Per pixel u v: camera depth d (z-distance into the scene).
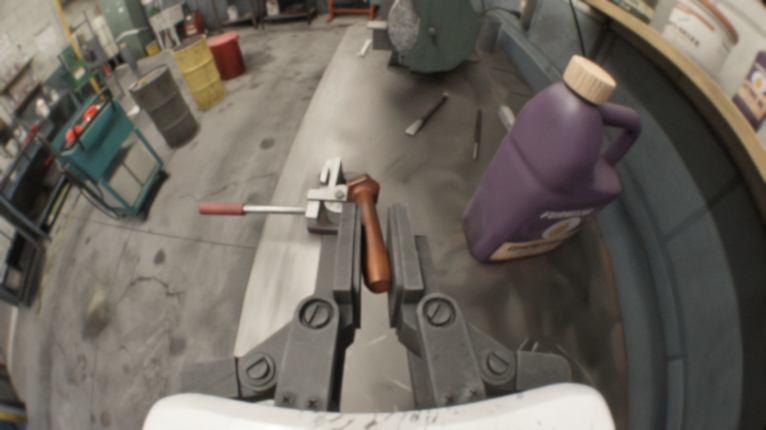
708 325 0.124
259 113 1.959
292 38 2.941
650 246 0.282
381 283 0.077
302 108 1.985
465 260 0.371
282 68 2.409
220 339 1.050
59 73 1.061
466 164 0.475
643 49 0.236
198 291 1.167
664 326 0.216
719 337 0.096
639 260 0.290
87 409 0.592
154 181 1.562
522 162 0.226
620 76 0.322
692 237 0.187
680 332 0.178
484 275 0.359
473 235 0.353
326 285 0.074
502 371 0.052
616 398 0.234
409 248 0.076
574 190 0.202
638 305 0.274
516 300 0.338
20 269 0.774
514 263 0.370
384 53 0.731
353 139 0.498
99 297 1.035
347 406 0.263
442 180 0.451
